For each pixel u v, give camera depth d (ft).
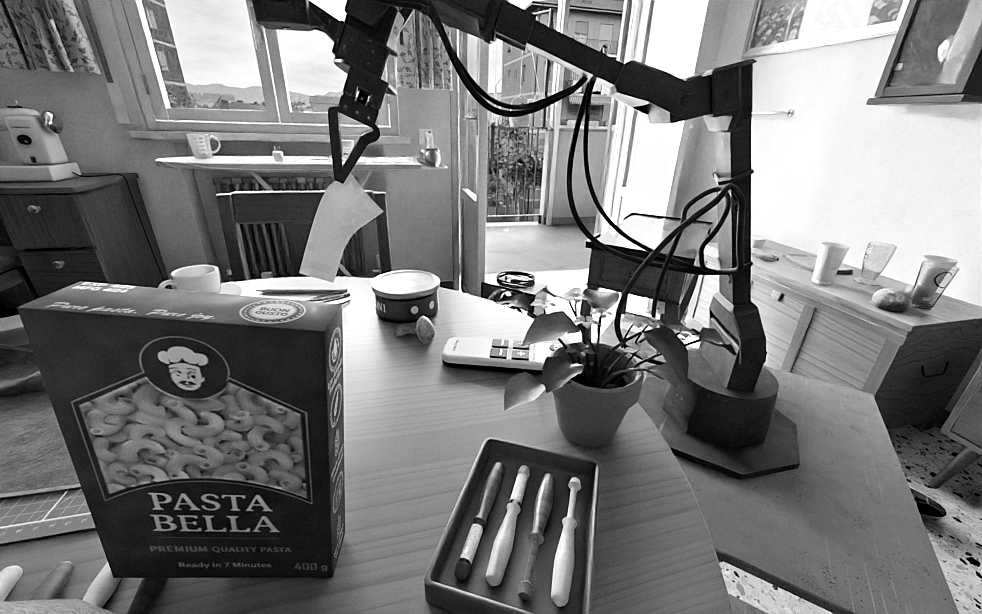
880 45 5.516
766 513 1.451
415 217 8.048
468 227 7.762
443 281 8.739
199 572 0.869
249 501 0.802
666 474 1.216
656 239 5.027
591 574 0.867
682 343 1.136
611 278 4.848
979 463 4.670
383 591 0.893
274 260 7.984
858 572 1.266
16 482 1.107
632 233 5.274
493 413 1.448
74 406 0.684
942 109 4.956
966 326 4.424
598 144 14.349
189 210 7.060
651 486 1.174
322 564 0.893
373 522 1.045
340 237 1.653
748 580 3.384
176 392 0.690
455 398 1.520
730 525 1.403
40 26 5.412
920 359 4.468
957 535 3.820
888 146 5.517
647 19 7.464
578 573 0.927
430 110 7.335
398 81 6.698
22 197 5.149
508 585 0.899
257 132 6.870
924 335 4.304
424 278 2.210
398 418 1.410
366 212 1.599
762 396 1.635
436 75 6.824
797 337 5.373
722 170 1.473
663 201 7.410
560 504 1.094
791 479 1.596
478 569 0.929
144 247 6.675
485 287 6.761
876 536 1.380
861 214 5.897
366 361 1.734
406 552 0.975
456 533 1.004
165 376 0.676
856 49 5.796
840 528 1.404
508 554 0.933
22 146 5.387
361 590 0.893
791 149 6.838
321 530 0.851
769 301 5.758
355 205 1.579
